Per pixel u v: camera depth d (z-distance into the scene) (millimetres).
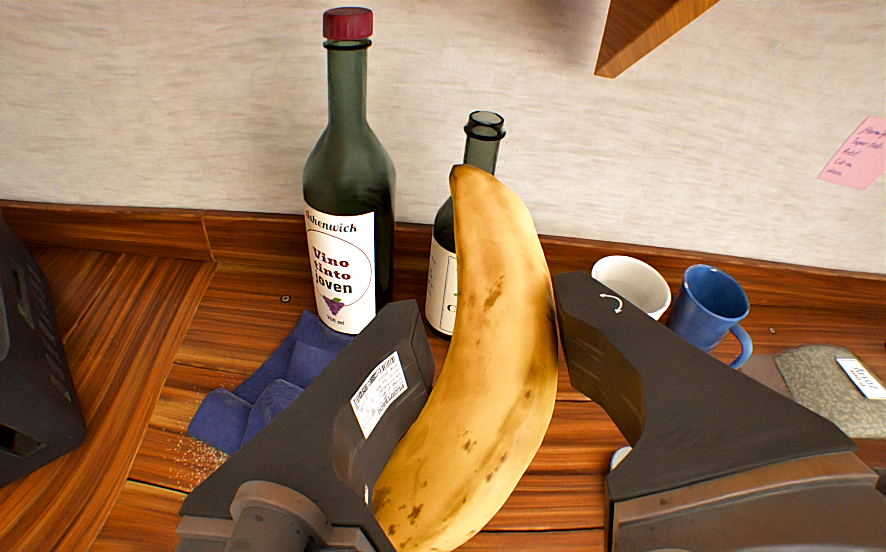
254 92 386
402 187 459
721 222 474
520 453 118
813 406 409
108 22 328
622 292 461
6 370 246
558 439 391
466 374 125
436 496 111
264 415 337
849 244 485
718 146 408
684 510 59
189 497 80
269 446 92
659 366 88
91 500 295
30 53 347
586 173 442
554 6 331
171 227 475
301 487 80
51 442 299
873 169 409
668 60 354
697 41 338
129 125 400
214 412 355
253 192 464
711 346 423
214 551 70
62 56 348
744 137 398
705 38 335
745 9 313
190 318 447
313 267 396
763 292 526
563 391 429
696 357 86
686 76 362
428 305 448
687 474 63
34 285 395
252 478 83
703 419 72
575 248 486
